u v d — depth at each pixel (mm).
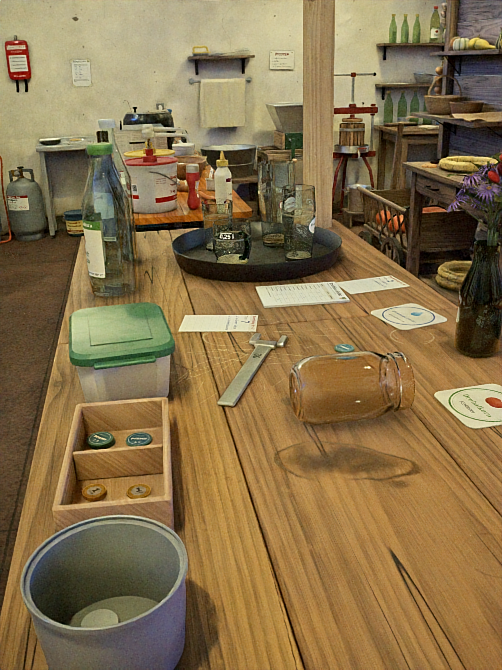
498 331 895
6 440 2556
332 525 585
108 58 5397
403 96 5975
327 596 506
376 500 617
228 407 793
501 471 655
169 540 465
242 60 5585
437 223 3845
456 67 4298
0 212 5683
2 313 3903
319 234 1475
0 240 5599
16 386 2994
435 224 3845
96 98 5497
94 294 1181
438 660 447
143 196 2690
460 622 478
